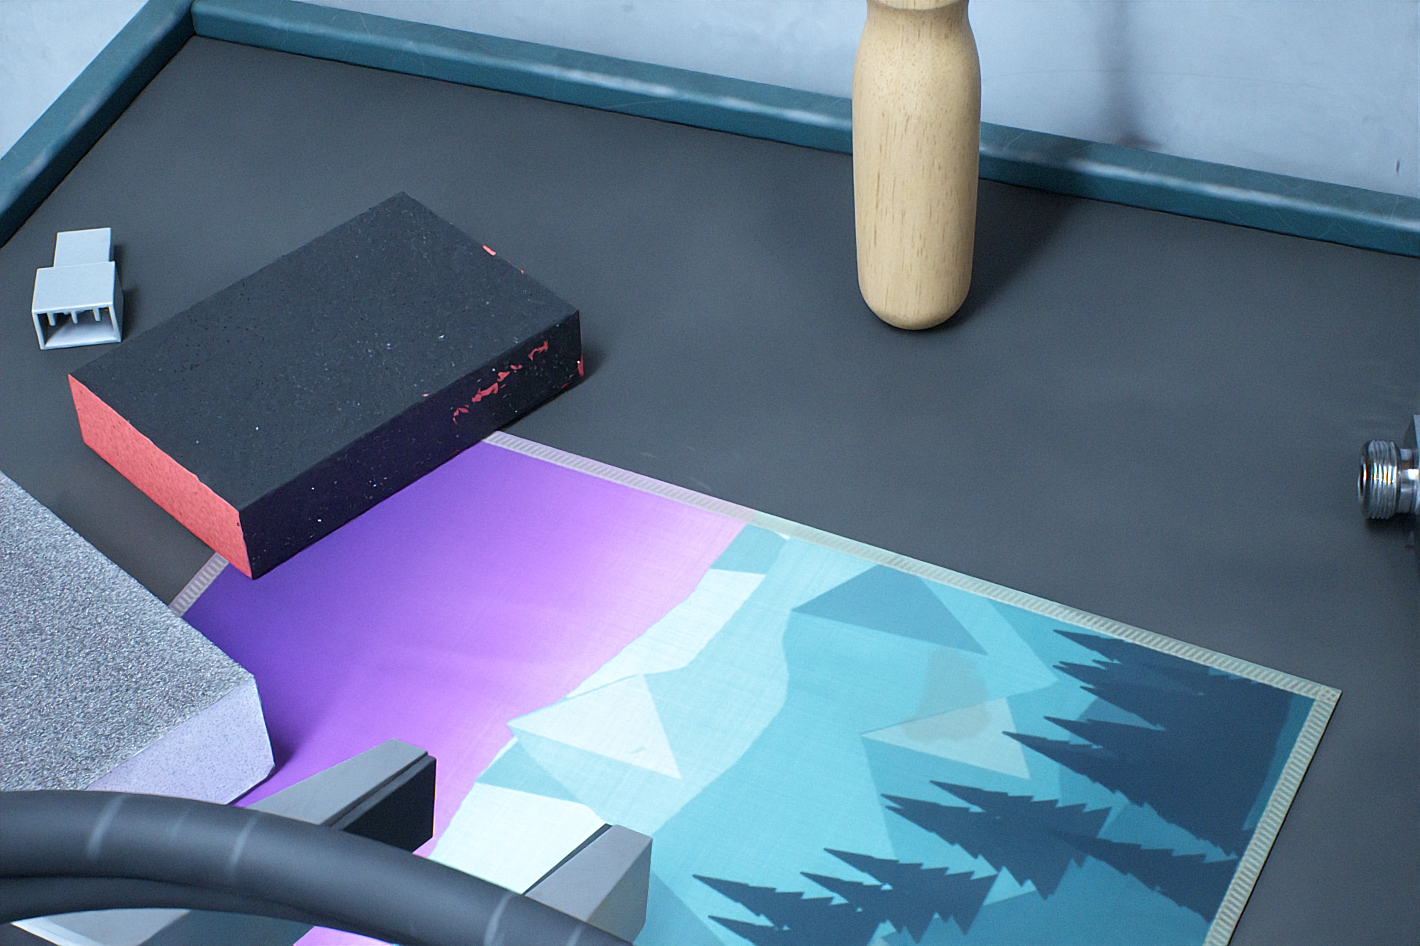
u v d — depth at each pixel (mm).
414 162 751
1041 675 599
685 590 623
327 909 239
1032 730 587
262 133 764
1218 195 713
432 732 594
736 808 575
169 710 562
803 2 786
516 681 604
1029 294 698
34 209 745
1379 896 552
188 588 630
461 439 658
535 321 662
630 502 645
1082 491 643
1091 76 768
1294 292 694
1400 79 734
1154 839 564
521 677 605
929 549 631
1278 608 613
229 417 640
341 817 439
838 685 599
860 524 638
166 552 641
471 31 836
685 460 657
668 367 683
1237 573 621
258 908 244
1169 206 721
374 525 643
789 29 794
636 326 695
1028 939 547
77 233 721
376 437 637
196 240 729
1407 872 557
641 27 812
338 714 599
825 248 715
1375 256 703
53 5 890
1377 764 578
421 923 238
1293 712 588
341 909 239
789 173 740
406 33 781
